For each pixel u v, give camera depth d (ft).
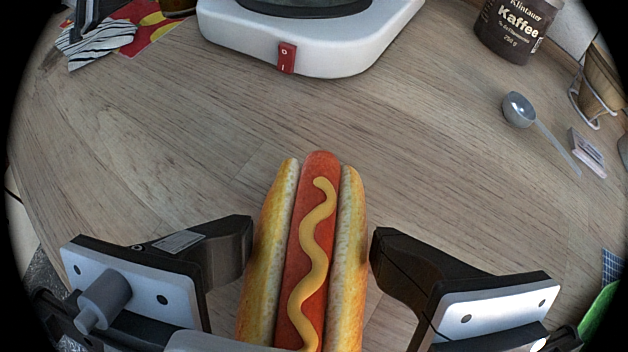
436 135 0.693
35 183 0.505
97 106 0.653
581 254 0.556
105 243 0.189
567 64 1.091
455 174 0.641
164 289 0.165
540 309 0.185
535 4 0.676
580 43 0.940
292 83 0.732
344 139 0.656
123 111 0.649
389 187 0.606
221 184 0.574
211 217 0.537
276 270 0.368
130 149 0.593
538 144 0.740
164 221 0.520
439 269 0.286
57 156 0.557
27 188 0.492
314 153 0.446
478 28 0.992
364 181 0.608
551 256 0.550
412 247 0.348
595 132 0.871
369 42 0.648
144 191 0.546
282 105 0.691
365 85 0.754
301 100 0.704
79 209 0.500
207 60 0.762
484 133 0.722
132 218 0.513
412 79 0.793
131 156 0.584
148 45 0.797
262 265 0.369
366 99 0.727
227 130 0.641
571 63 1.064
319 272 0.350
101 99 0.668
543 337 0.164
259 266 0.372
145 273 0.167
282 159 0.616
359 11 0.701
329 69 0.682
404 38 0.910
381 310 0.480
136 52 0.778
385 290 0.359
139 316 0.170
